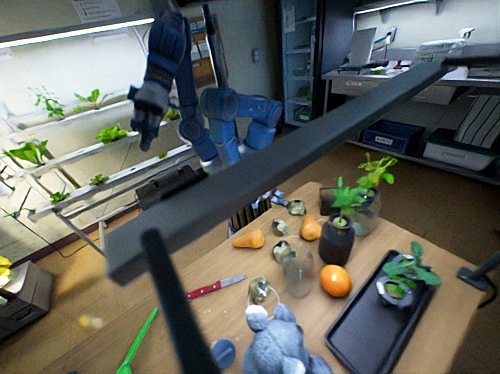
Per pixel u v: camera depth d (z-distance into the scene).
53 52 1.407
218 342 0.454
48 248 1.934
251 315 0.372
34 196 1.698
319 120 0.281
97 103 1.673
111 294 1.500
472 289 0.485
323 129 0.257
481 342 0.951
